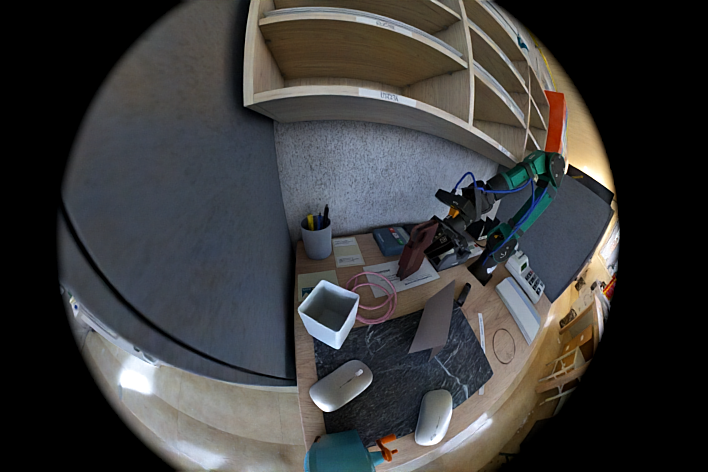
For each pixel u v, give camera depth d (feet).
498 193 0.695
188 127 0.177
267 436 1.011
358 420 0.398
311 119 0.945
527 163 0.420
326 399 0.476
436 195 1.085
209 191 0.314
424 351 0.692
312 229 1.307
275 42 0.252
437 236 1.117
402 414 0.390
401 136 1.163
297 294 1.105
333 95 0.379
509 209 1.336
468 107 0.386
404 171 1.389
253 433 0.980
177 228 0.198
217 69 0.172
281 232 1.219
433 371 0.567
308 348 0.773
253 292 0.555
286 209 1.452
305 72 0.627
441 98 0.521
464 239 0.802
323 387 0.530
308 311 0.783
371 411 0.437
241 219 0.525
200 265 0.267
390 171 1.375
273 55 0.354
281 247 1.170
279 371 0.563
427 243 1.035
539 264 0.796
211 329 0.246
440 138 1.177
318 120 1.010
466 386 0.402
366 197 1.515
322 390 0.516
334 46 0.344
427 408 0.354
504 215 1.454
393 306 1.006
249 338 0.417
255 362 0.391
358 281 1.210
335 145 1.165
